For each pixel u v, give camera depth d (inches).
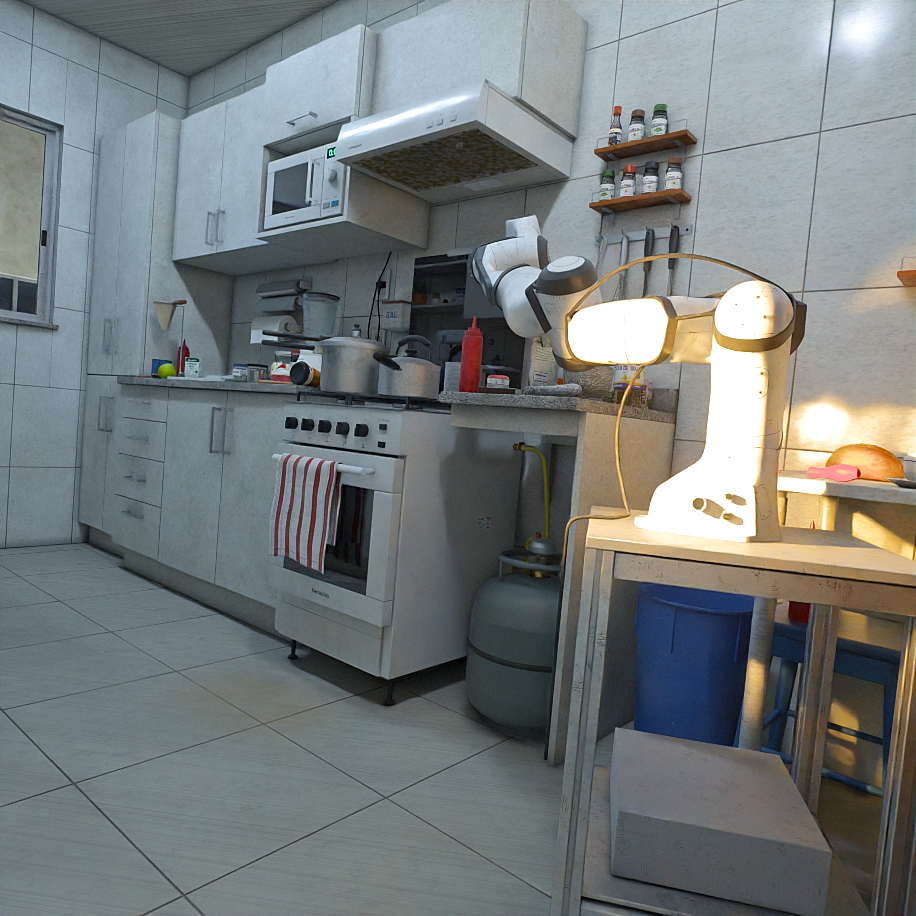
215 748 63.46
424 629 77.73
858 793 65.33
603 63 85.49
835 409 68.05
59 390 139.07
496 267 62.98
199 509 105.95
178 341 131.77
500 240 63.89
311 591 80.50
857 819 60.62
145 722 67.36
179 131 128.02
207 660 85.00
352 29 92.32
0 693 71.00
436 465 76.57
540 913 45.38
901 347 64.55
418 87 87.95
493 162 85.79
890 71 65.50
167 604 106.79
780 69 71.94
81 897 43.30
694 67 77.93
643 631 68.22
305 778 59.59
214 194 119.72
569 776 38.03
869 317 66.30
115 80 141.31
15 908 41.93
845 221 67.75
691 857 39.46
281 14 124.87
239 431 99.12
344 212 92.73
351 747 65.88
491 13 80.41
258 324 125.02
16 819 50.56
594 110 86.19
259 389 94.66
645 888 39.57
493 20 80.20
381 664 74.91
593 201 86.07
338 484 75.42
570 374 69.37
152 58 145.08
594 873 40.54
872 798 64.60
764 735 71.81
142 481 117.38
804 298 70.08
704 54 77.21
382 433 73.84
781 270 71.54
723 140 75.66
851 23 67.72
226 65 142.49
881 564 36.24
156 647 87.99
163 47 140.16
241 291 137.35
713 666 63.75
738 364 40.91
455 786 60.40
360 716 72.86
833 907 39.32
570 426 64.79
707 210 76.68
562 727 65.98
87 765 58.69
